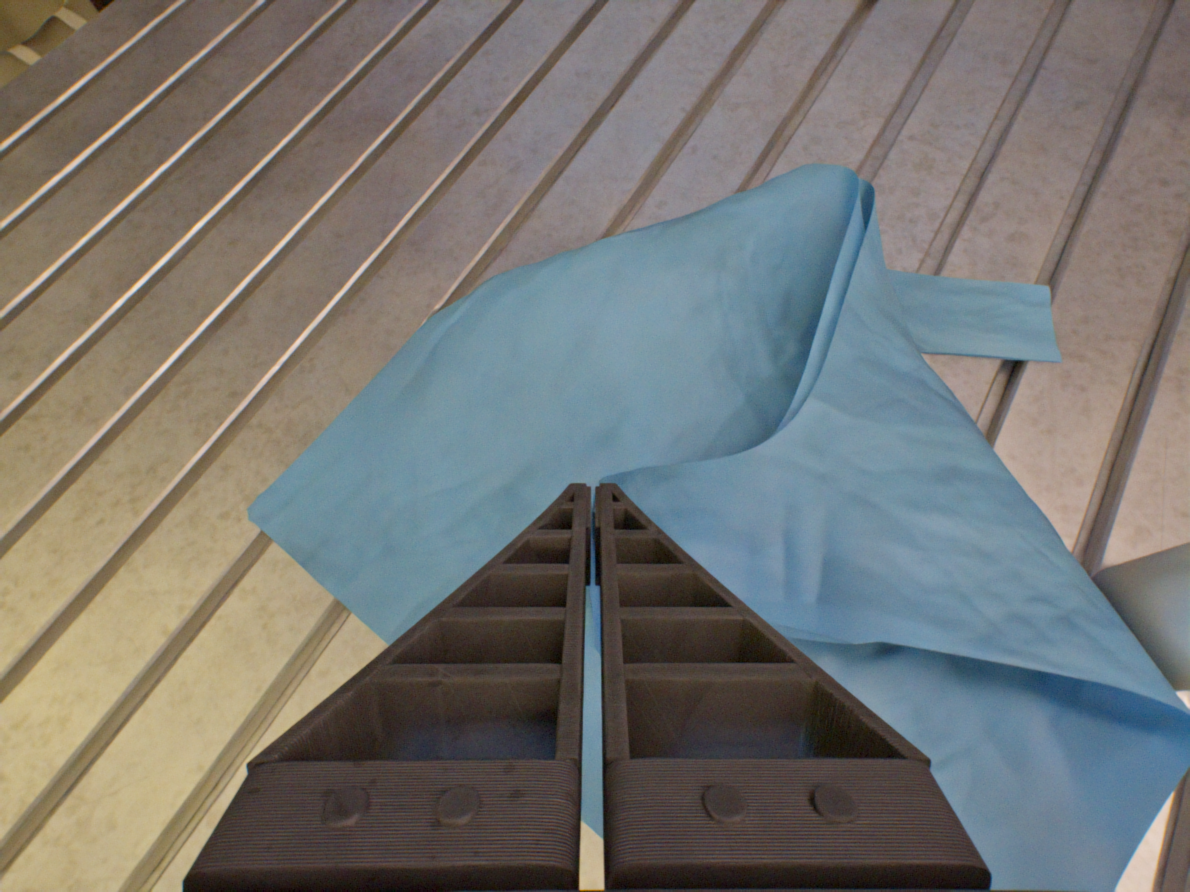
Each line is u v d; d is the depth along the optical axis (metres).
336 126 0.384
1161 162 0.334
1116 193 0.329
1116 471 0.279
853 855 0.061
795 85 0.374
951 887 0.061
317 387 0.313
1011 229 0.324
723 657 0.100
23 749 0.256
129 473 0.301
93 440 0.310
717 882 0.061
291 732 0.074
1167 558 0.214
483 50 0.403
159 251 0.354
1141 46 0.384
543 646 0.098
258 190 0.367
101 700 0.261
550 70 0.410
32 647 0.274
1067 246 0.327
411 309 0.328
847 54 0.381
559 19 0.410
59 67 0.420
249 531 0.286
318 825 0.063
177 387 0.318
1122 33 0.372
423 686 0.084
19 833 0.248
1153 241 0.316
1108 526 0.264
